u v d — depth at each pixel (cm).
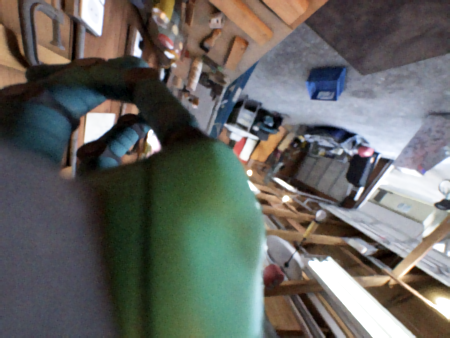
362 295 140.0
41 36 30.6
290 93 269.8
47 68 6.2
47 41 32.0
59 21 28.5
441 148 169.1
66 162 48.1
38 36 30.1
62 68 6.4
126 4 55.5
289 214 324.7
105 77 6.3
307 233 107.6
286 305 224.8
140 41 65.7
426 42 107.1
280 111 395.8
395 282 225.2
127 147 9.7
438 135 173.2
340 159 527.3
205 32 61.4
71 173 49.9
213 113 162.1
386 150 379.5
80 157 7.8
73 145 46.9
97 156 7.9
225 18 50.1
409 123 218.7
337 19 114.7
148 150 120.7
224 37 59.9
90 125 54.4
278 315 194.2
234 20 47.4
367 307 128.8
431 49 110.4
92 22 38.0
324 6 109.3
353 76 168.4
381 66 141.0
